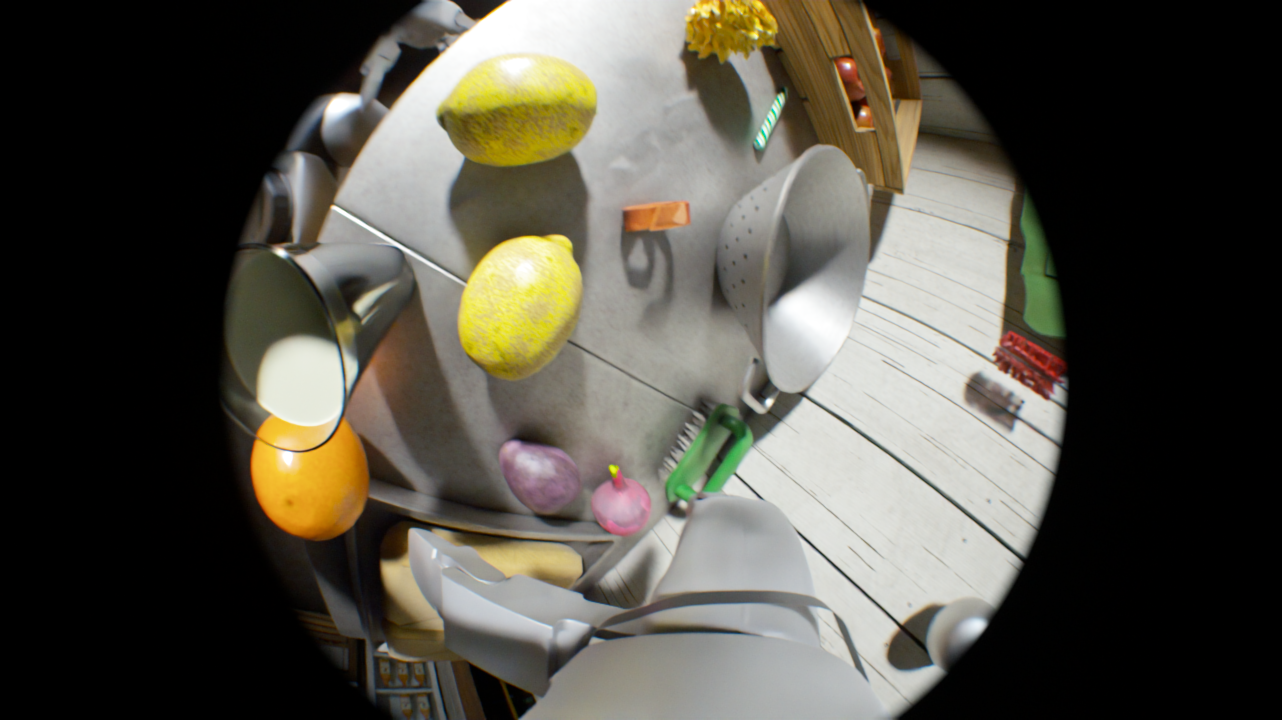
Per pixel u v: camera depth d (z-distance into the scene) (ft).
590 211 0.610
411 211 0.383
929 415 0.758
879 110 0.468
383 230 0.362
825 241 0.918
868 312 1.128
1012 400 0.430
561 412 0.834
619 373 0.884
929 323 0.850
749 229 0.599
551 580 0.902
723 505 0.265
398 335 0.481
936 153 0.825
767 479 1.232
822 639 0.652
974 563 0.351
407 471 0.611
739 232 0.666
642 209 0.581
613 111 0.491
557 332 0.490
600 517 0.925
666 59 0.445
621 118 0.511
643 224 0.605
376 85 0.259
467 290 0.423
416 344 0.517
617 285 0.745
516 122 0.282
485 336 0.425
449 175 0.394
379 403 0.501
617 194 0.620
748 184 0.795
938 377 0.764
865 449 0.948
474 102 0.227
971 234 0.664
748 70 0.544
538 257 0.431
